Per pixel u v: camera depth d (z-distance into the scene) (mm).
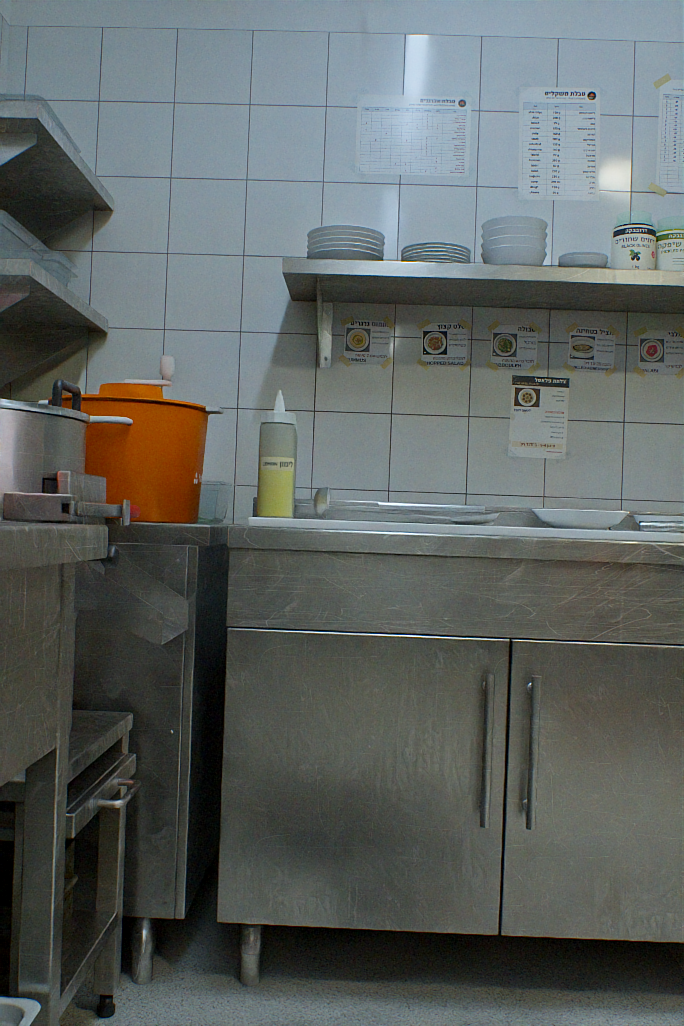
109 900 1719
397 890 1792
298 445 2489
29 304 2188
